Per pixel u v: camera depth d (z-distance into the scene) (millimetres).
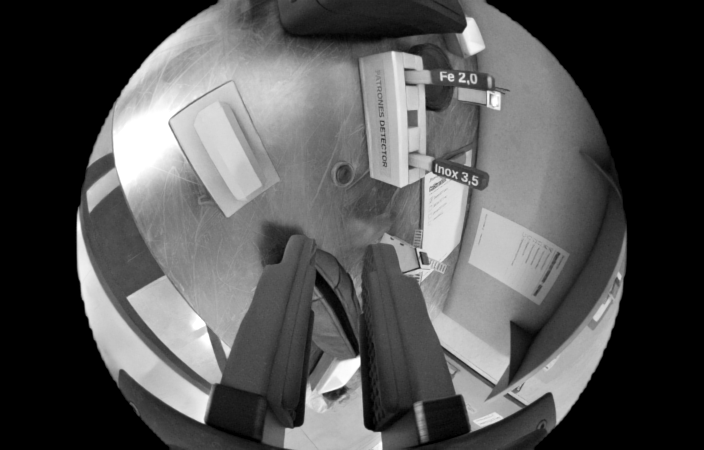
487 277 628
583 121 174
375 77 191
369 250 95
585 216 280
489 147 443
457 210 520
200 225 176
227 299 227
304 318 55
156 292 849
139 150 104
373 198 312
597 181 211
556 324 351
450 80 149
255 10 94
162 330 926
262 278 64
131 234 469
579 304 251
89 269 68
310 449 1352
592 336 274
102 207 332
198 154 134
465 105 364
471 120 403
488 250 587
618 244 110
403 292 66
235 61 124
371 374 61
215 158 124
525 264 489
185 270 180
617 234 120
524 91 281
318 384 392
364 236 335
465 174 193
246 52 124
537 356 357
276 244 243
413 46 213
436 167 218
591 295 200
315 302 204
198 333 1125
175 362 187
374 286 70
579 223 303
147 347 137
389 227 366
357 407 1713
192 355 1137
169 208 148
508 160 417
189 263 181
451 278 760
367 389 59
